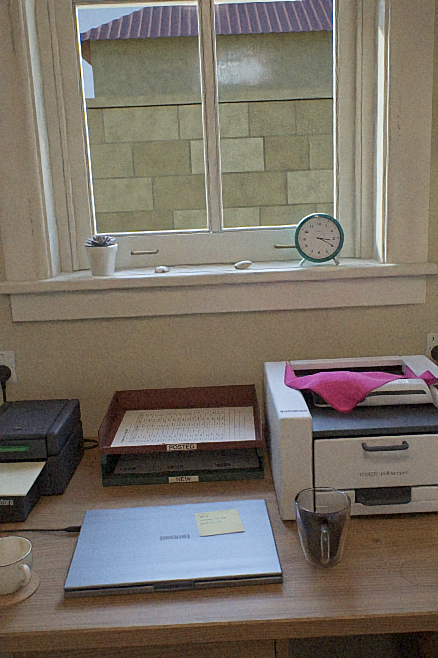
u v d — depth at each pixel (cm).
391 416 118.5
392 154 146.7
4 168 145.1
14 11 138.4
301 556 107.1
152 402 155.8
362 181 158.2
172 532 111.6
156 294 152.9
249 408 152.7
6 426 131.7
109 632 92.1
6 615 95.7
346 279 153.0
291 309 155.8
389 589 97.9
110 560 104.3
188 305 153.6
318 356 158.6
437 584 98.5
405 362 141.5
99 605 97.1
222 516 115.7
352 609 93.8
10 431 129.0
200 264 163.3
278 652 95.8
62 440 131.3
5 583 97.6
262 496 127.1
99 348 157.0
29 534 117.1
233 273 150.2
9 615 95.7
